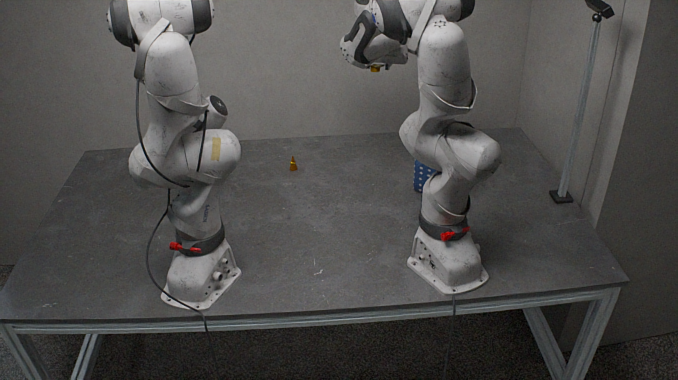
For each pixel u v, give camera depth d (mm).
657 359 1926
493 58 2117
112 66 1980
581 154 1719
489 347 2039
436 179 1282
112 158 1887
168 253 1438
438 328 2132
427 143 1210
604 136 1562
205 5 1045
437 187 1247
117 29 1002
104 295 1297
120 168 1825
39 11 1824
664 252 1755
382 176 1753
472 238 1476
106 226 1542
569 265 1369
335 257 1420
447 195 1243
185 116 1079
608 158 1548
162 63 999
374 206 1612
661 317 1960
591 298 1344
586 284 1305
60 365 1953
